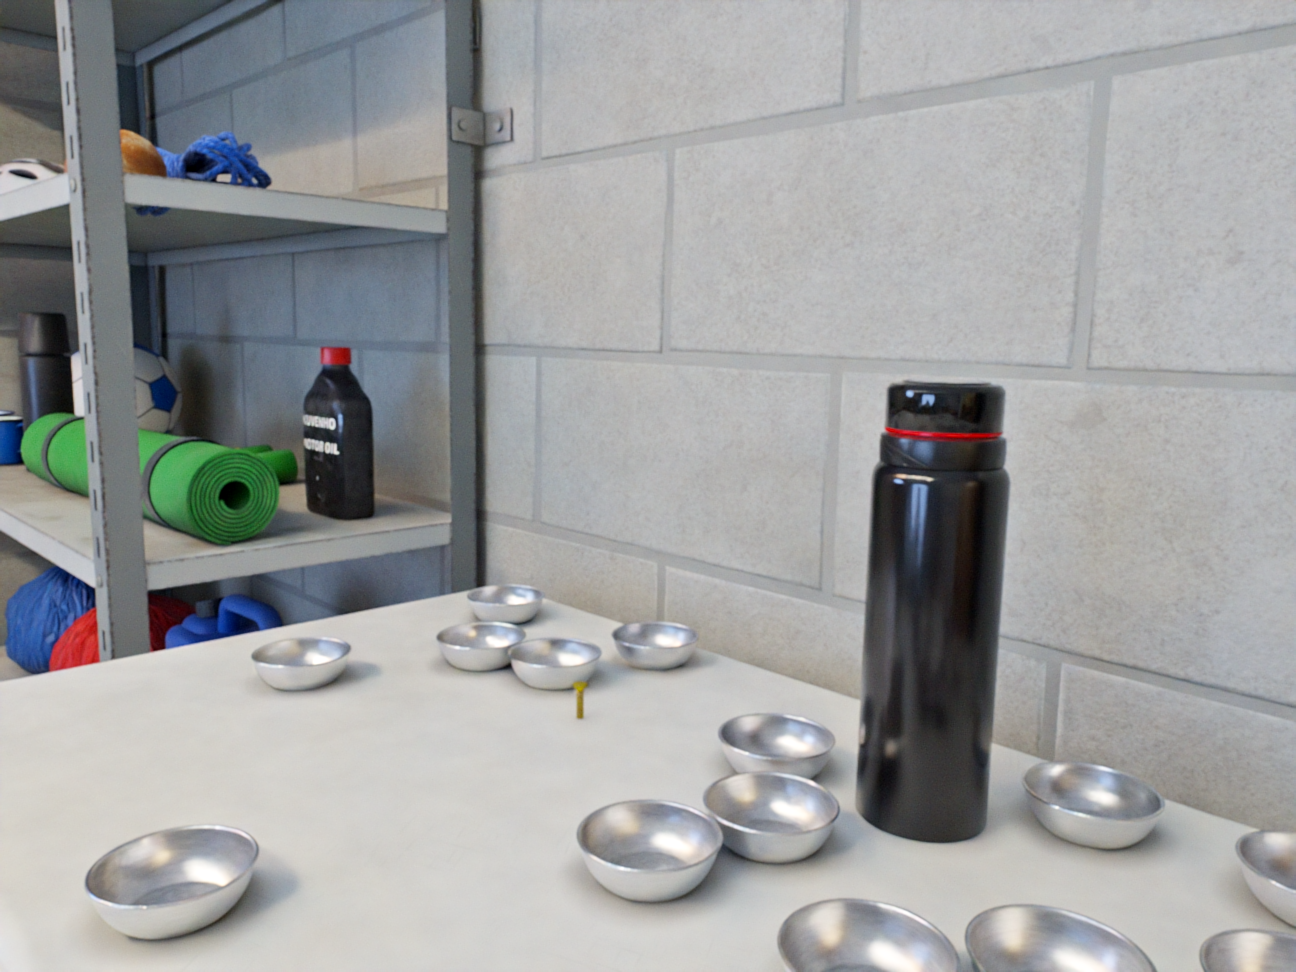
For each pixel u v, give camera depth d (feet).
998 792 2.194
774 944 1.634
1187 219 2.354
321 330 5.472
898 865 1.884
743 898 1.764
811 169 3.096
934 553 1.886
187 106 6.515
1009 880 1.841
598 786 2.184
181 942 1.615
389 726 2.493
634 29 3.580
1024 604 2.722
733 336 3.378
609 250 3.774
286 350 5.805
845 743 2.439
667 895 1.725
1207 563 2.388
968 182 2.734
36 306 6.757
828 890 1.794
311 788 2.153
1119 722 2.569
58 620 6.068
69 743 2.365
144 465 4.004
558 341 4.036
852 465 3.079
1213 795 2.426
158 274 7.152
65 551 3.797
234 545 3.833
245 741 2.390
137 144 3.657
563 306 3.994
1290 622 2.277
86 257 3.275
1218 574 2.373
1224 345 2.321
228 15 5.757
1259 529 2.304
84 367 3.389
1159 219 2.397
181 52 6.502
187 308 6.826
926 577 1.897
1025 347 2.660
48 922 1.664
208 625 4.810
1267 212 2.238
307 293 5.551
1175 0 2.335
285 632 3.240
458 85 4.138
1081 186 2.522
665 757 2.339
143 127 6.882
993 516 1.892
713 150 3.371
